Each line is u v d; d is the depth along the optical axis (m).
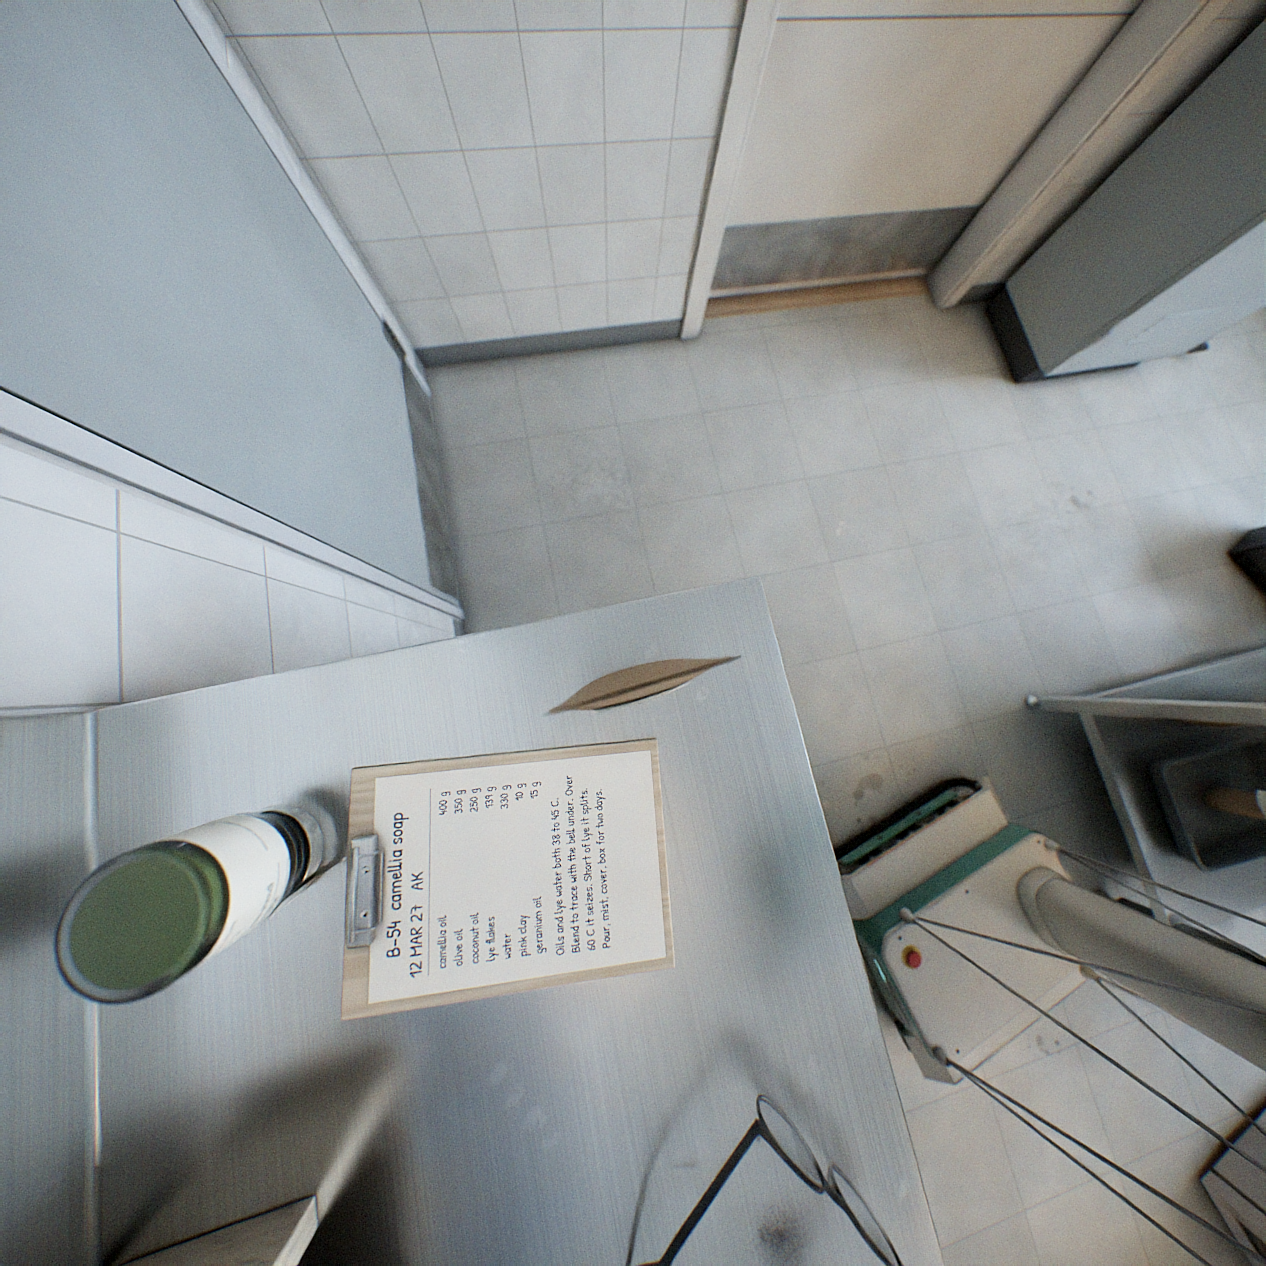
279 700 0.303
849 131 1.035
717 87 0.804
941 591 1.321
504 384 1.304
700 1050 0.289
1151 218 1.080
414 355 1.211
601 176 0.904
